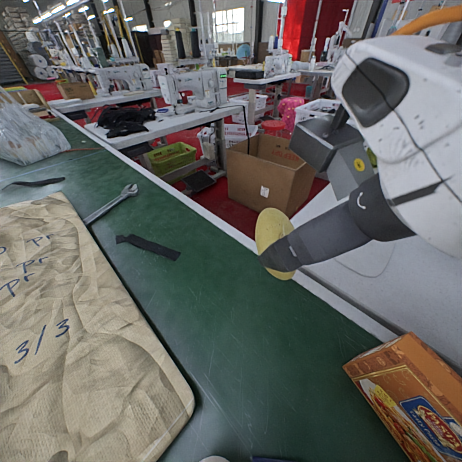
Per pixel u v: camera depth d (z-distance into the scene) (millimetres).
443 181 72
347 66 95
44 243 421
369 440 232
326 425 242
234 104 1617
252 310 350
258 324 332
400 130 83
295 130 152
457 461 168
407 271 410
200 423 247
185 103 1665
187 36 11924
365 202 123
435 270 409
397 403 209
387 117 87
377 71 85
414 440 204
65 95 1882
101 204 605
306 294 369
